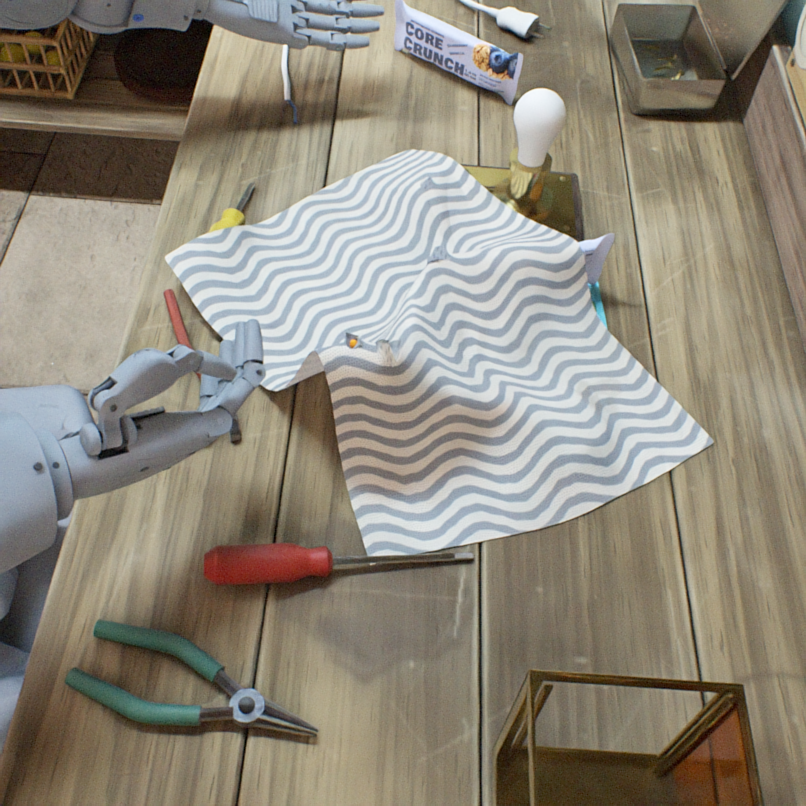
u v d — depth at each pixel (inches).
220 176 35.71
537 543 27.20
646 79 37.99
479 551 27.54
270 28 34.81
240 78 39.38
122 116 76.71
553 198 35.00
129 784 22.68
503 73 38.36
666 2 44.76
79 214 82.03
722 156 38.15
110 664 24.39
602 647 25.44
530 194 33.80
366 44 36.43
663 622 25.97
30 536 19.81
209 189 35.25
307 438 28.89
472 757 23.52
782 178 34.99
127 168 85.91
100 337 74.07
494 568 26.65
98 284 77.35
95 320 75.07
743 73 39.83
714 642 25.70
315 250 33.61
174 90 76.85
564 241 31.39
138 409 29.17
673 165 37.63
